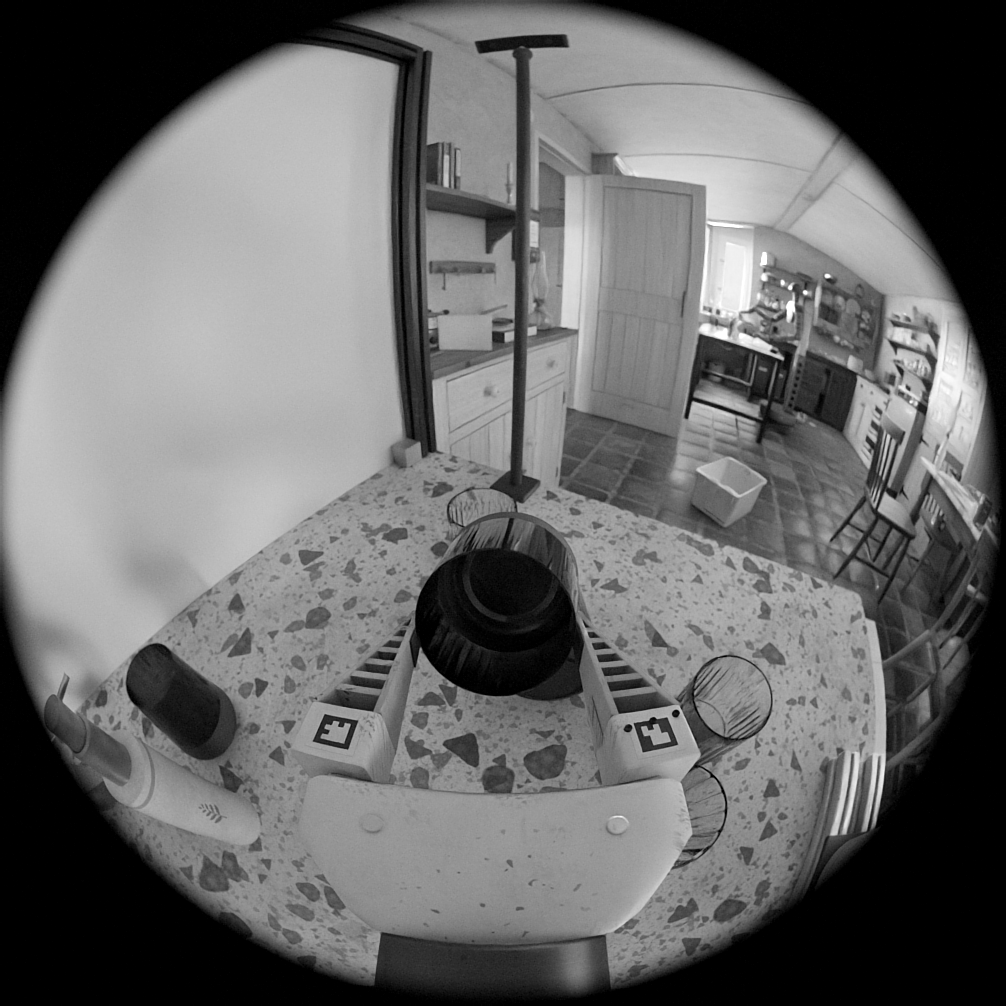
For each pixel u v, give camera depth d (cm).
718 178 183.9
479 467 62.9
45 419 11.7
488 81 75.4
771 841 12.4
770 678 27.4
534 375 121.9
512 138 107.4
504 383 106.7
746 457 233.0
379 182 37.1
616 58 54.9
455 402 89.5
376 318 49.4
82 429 17.0
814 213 163.5
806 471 220.4
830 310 281.1
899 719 49.9
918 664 64.1
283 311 35.7
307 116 20.9
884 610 99.7
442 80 62.2
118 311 16.6
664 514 173.9
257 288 31.1
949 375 80.5
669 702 10.0
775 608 35.1
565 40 14.1
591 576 41.9
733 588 38.8
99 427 19.1
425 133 33.9
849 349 295.9
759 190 178.0
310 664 30.7
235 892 8.1
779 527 163.0
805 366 322.8
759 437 254.6
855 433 276.3
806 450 256.0
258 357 35.3
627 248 198.5
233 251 25.8
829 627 30.7
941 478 68.2
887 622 93.2
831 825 9.2
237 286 28.7
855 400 279.7
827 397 319.1
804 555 142.3
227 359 31.7
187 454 30.7
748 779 19.0
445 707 28.4
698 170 179.0
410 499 54.8
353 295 44.0
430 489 57.1
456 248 116.0
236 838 12.2
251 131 16.7
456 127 82.7
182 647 28.8
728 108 69.7
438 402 83.9
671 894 11.6
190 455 31.1
